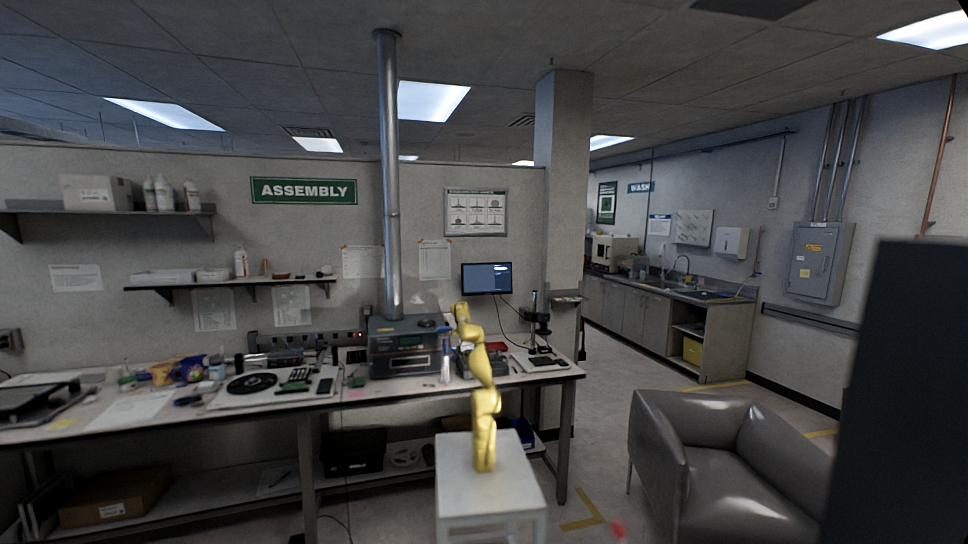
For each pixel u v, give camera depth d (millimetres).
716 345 3813
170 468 2136
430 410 2675
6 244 1913
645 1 1646
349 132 4394
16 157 1865
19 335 1981
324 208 2259
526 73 2488
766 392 3704
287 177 2174
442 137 4660
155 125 4179
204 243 2127
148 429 1532
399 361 2031
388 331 1960
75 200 1776
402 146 5322
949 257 713
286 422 2424
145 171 2001
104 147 1932
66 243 1972
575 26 1859
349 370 2058
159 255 2082
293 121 3874
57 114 3813
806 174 3383
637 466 2088
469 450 1570
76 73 2647
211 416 1589
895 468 799
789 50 2149
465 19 1800
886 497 816
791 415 3292
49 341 2028
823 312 3294
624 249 5403
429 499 2278
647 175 5329
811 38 2011
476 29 1897
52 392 1675
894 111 2831
